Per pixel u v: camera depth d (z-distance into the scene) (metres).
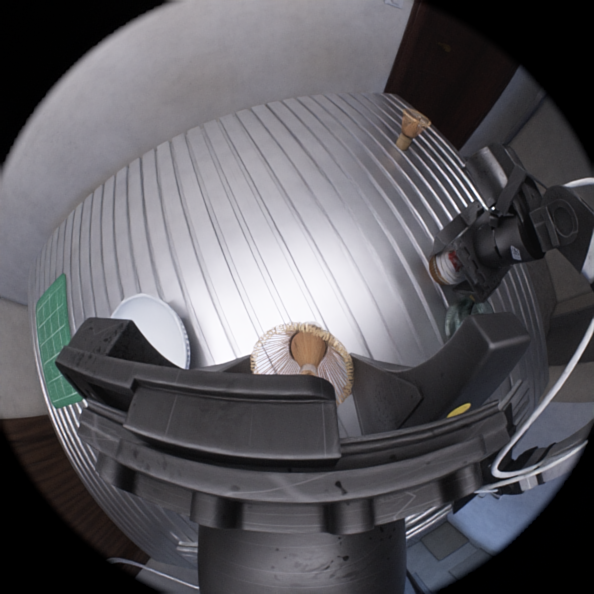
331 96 0.440
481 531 0.767
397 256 0.352
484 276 0.224
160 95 0.353
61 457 0.404
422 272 0.349
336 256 0.347
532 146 0.807
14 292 0.409
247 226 0.351
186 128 0.536
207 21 0.152
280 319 0.326
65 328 0.297
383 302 0.336
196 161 0.377
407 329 0.330
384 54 0.396
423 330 0.331
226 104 0.516
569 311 0.900
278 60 0.397
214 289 0.330
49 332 0.289
